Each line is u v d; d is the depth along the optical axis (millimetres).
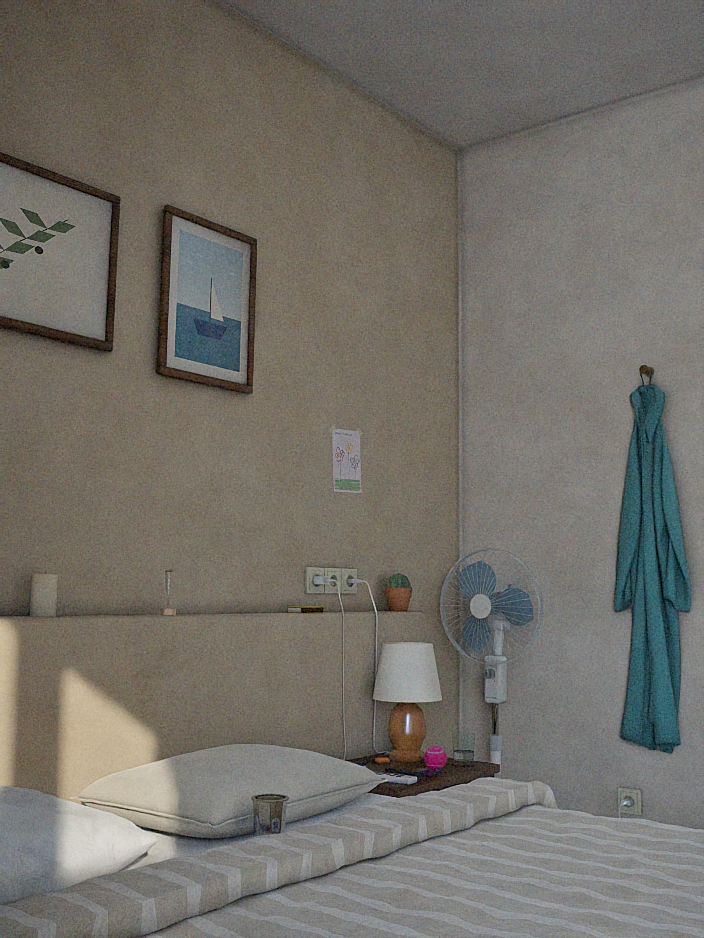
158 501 2705
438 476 3774
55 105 2524
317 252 3305
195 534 2802
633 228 3533
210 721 2636
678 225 3427
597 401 3556
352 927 1437
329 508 3264
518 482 3725
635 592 3339
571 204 3700
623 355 3510
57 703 2274
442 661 3712
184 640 2586
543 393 3697
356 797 2347
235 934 1407
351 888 1632
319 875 1673
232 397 2952
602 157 3638
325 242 3342
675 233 3431
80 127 2582
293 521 3124
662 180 3480
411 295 3717
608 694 3417
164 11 2839
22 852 1612
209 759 2193
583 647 3493
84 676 2337
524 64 3362
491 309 3878
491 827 2062
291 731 2876
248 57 3105
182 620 2585
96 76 2633
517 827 2044
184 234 2813
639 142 3550
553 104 3641
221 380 2880
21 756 2192
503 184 3900
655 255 3470
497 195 3912
